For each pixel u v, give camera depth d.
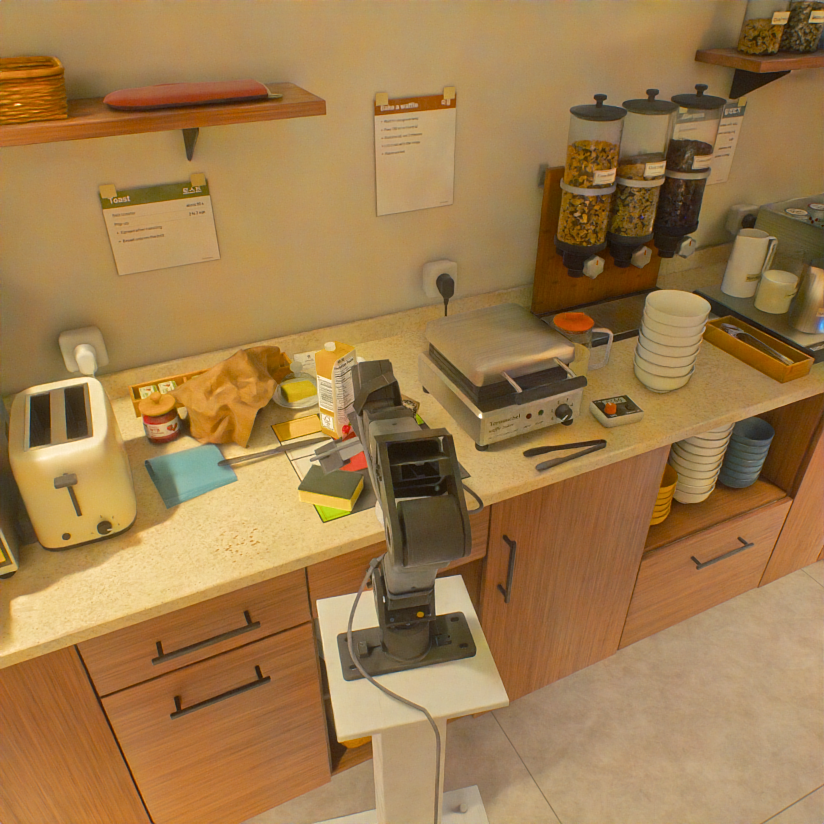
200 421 1.419
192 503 1.293
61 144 1.294
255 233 1.541
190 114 1.169
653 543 1.779
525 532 1.469
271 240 1.565
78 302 1.453
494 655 1.670
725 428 1.726
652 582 1.827
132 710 1.234
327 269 1.662
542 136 1.729
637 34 1.697
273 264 1.596
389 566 0.832
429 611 0.953
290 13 1.347
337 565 1.271
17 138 1.081
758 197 2.176
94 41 1.235
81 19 1.210
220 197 1.468
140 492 1.318
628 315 1.881
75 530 1.171
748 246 1.831
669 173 1.725
